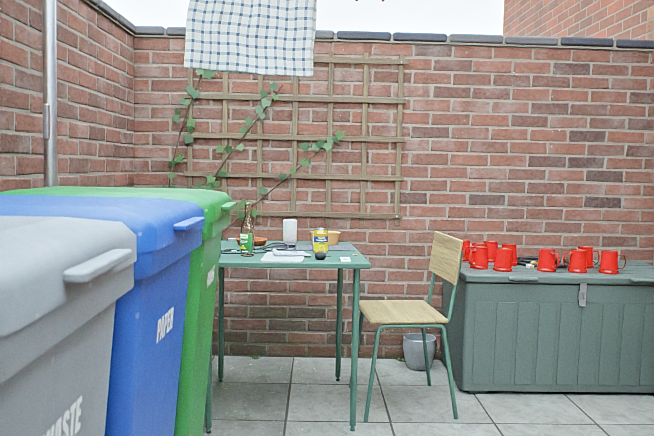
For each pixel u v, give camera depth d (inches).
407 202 136.55
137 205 45.94
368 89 134.29
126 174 129.50
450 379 105.83
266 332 138.61
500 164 136.22
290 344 139.00
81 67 103.37
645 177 136.91
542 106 135.20
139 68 133.11
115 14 117.42
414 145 135.56
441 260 112.87
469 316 116.43
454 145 135.61
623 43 133.52
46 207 42.13
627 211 137.50
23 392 24.29
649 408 112.63
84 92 104.91
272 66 82.11
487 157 135.98
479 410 110.56
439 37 132.82
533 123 135.54
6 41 78.03
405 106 134.81
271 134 133.91
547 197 136.93
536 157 136.16
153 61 133.04
